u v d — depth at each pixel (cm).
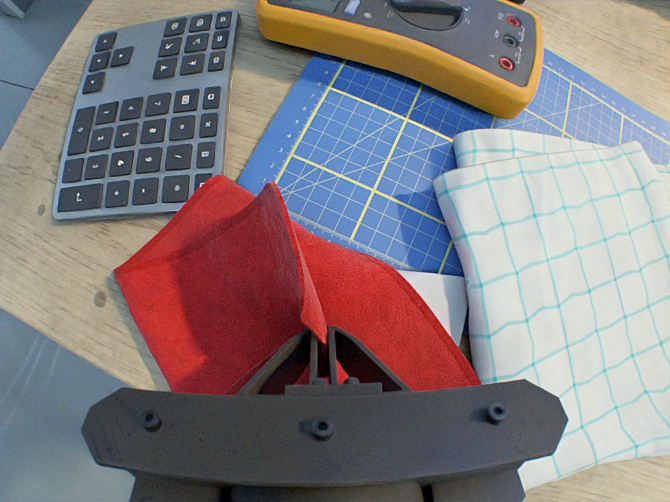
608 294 17.0
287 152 19.9
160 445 6.5
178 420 7.1
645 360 16.3
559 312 16.8
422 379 17.1
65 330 18.2
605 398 15.9
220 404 7.5
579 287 17.1
